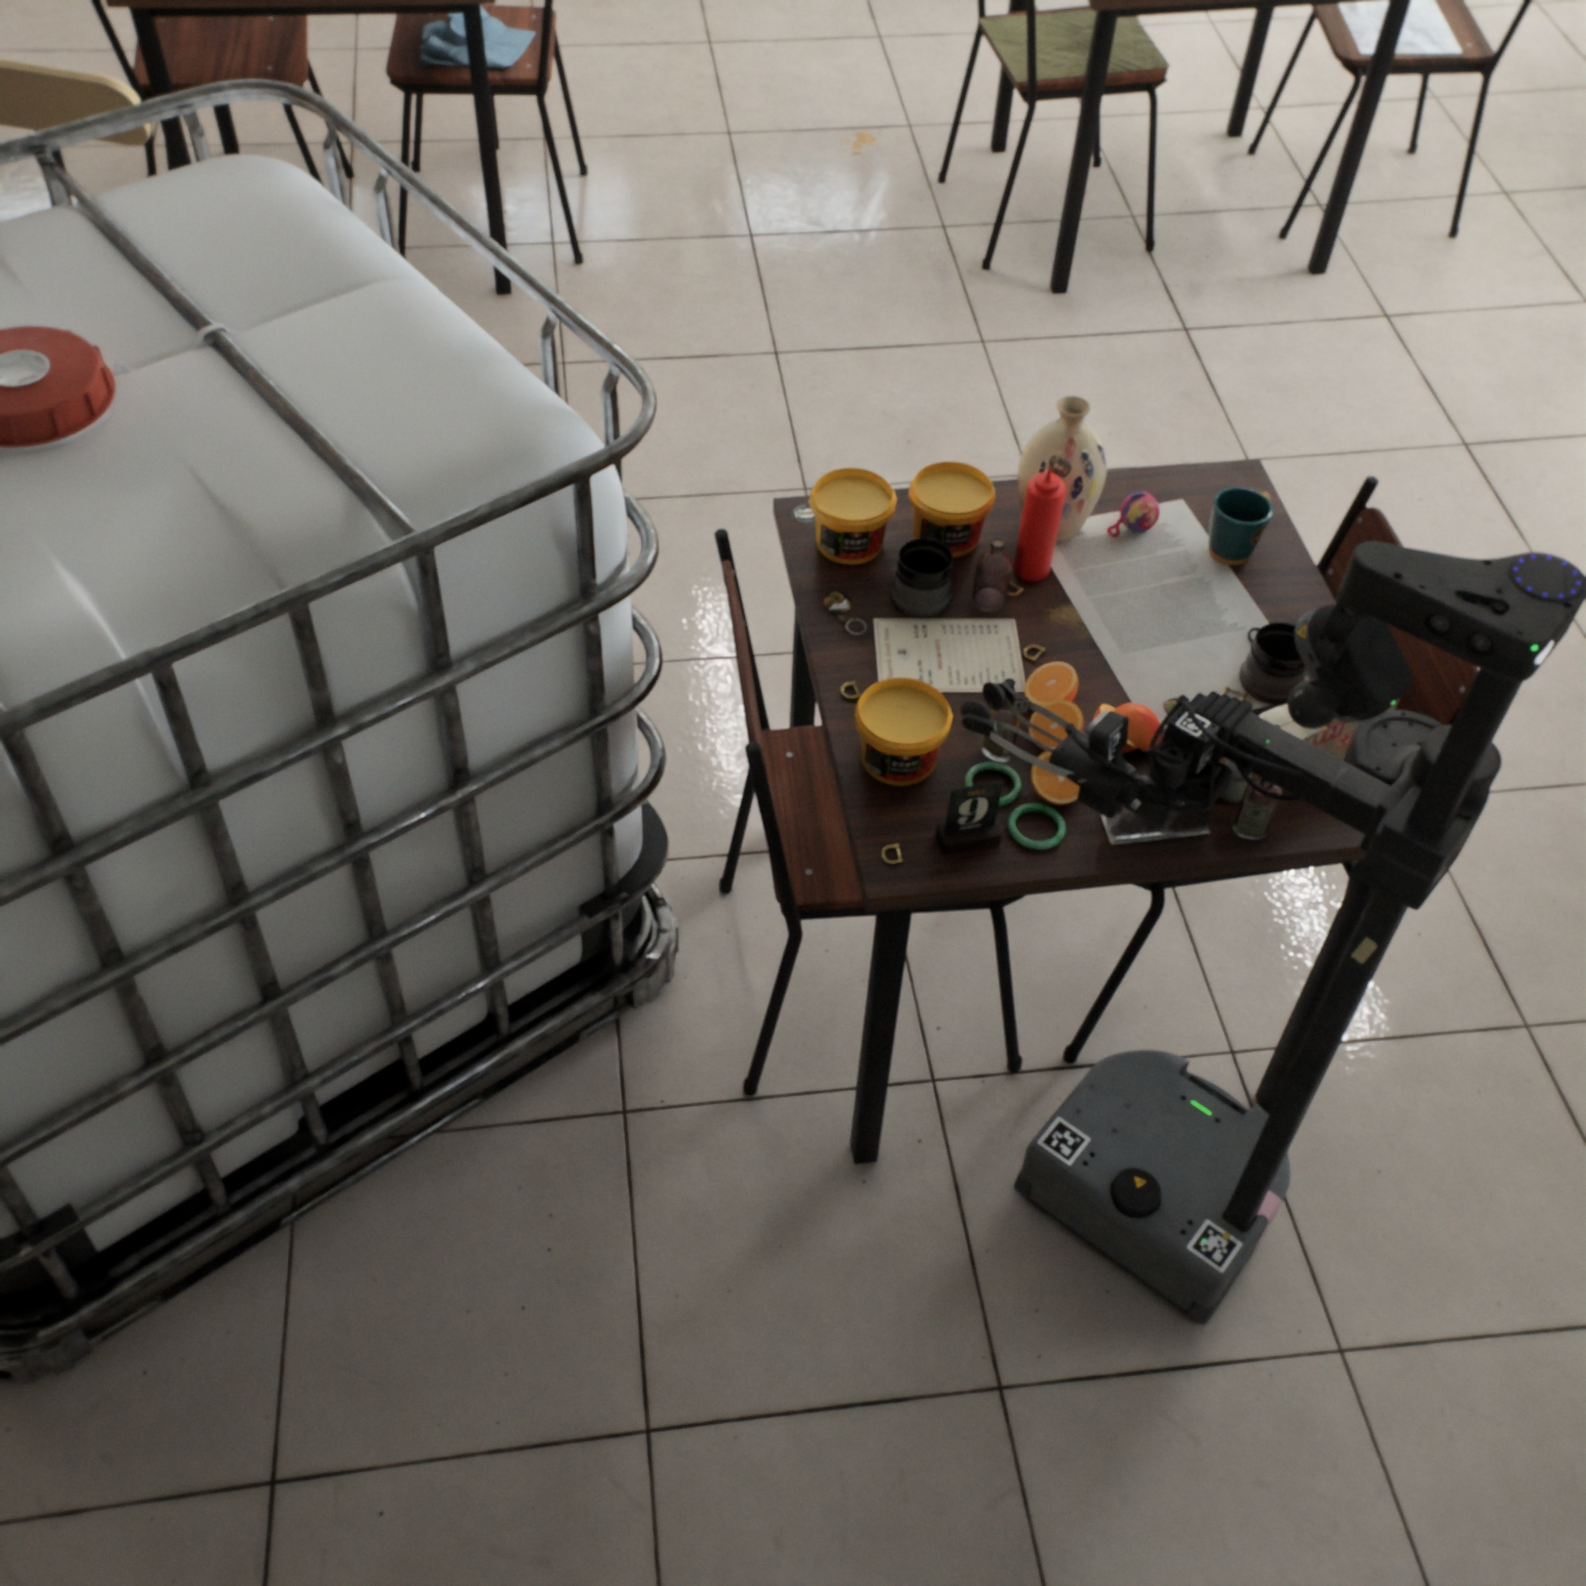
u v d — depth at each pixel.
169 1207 2.506
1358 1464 2.498
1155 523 2.647
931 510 2.545
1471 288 4.491
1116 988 2.763
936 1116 2.839
